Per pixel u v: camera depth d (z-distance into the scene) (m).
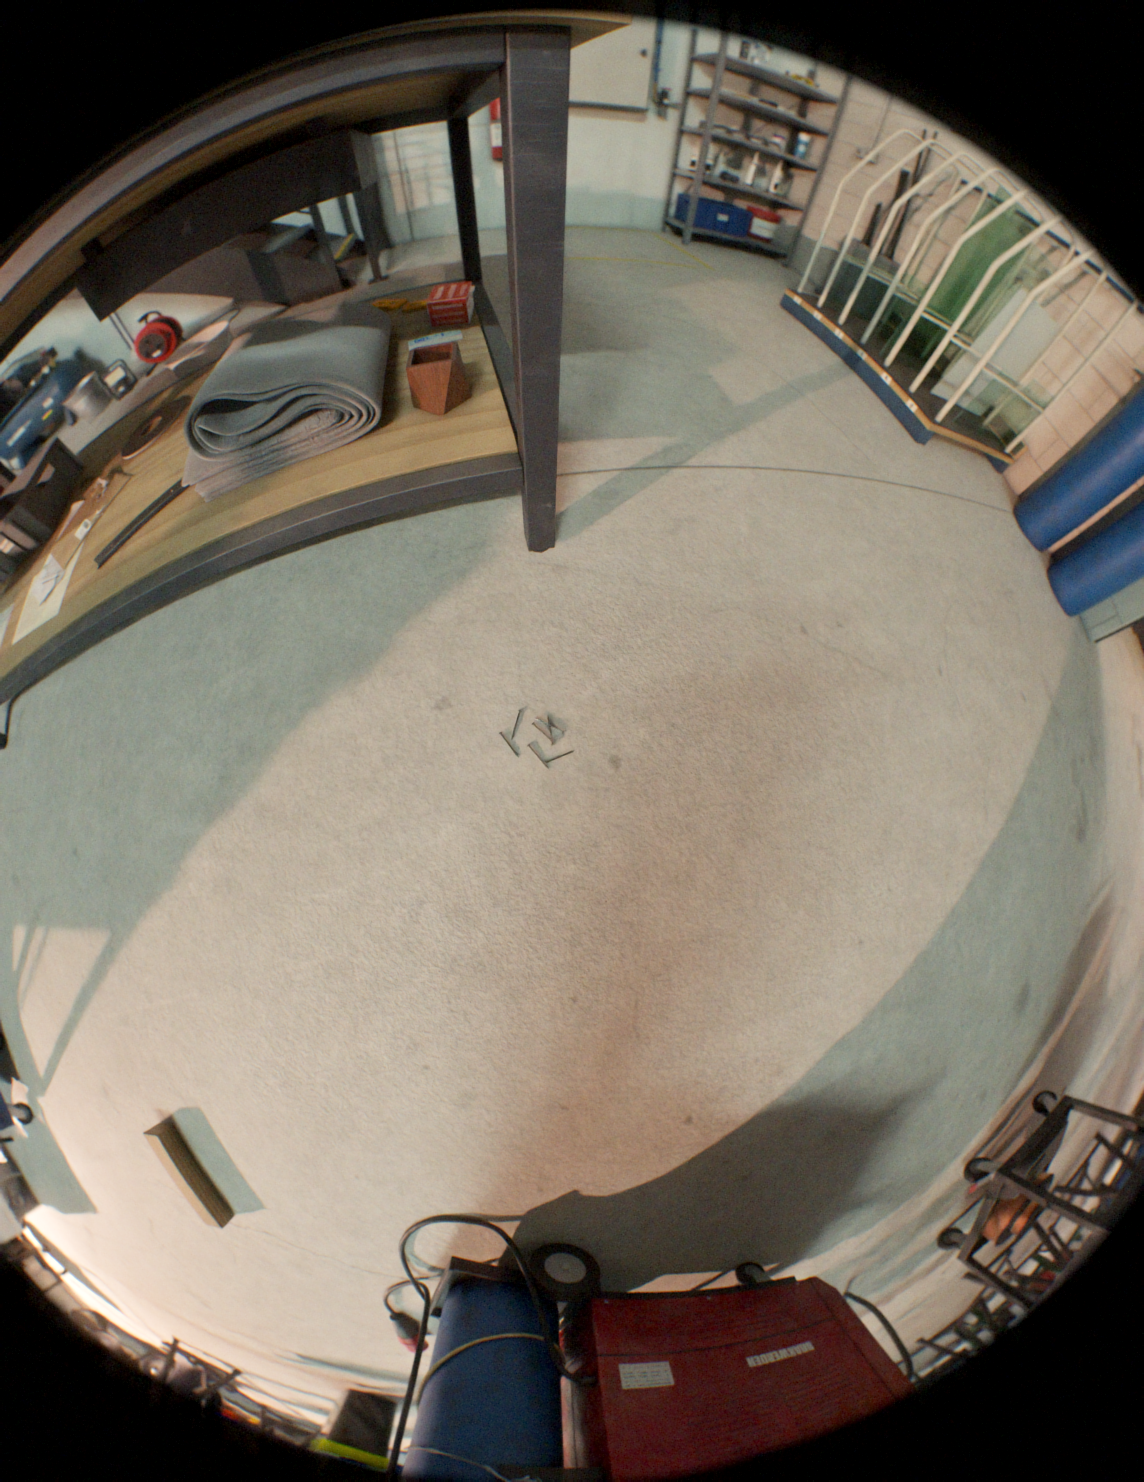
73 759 0.669
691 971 0.610
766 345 0.993
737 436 0.850
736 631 0.729
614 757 0.680
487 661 0.711
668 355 0.933
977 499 0.881
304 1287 0.385
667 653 0.717
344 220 1.003
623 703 0.698
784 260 1.342
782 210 0.994
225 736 0.683
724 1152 0.530
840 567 0.770
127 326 0.930
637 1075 0.572
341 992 0.596
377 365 0.517
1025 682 0.730
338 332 0.475
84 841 0.629
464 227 0.548
